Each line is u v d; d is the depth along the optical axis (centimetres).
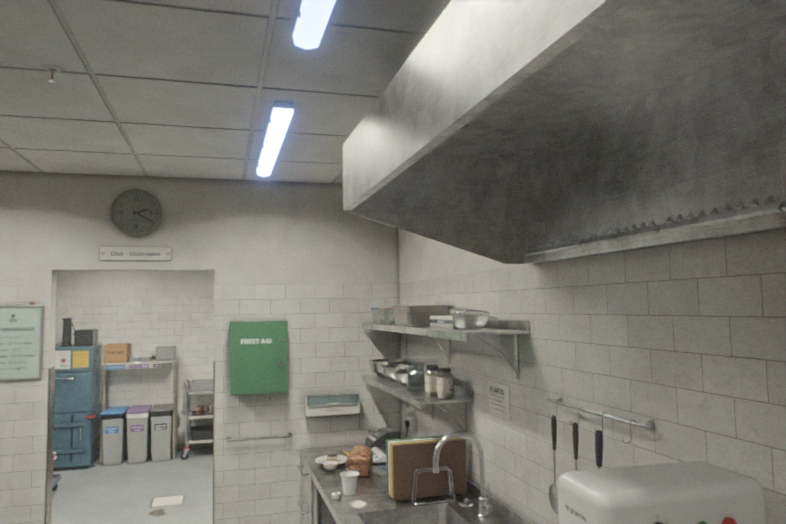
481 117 193.8
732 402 152.3
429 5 176.2
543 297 241.4
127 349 766.0
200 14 179.2
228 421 397.3
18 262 371.5
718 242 156.8
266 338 393.1
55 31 188.5
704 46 142.6
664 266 175.8
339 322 422.1
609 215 193.8
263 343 392.4
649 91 172.4
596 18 78.5
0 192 371.8
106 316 791.2
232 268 405.5
